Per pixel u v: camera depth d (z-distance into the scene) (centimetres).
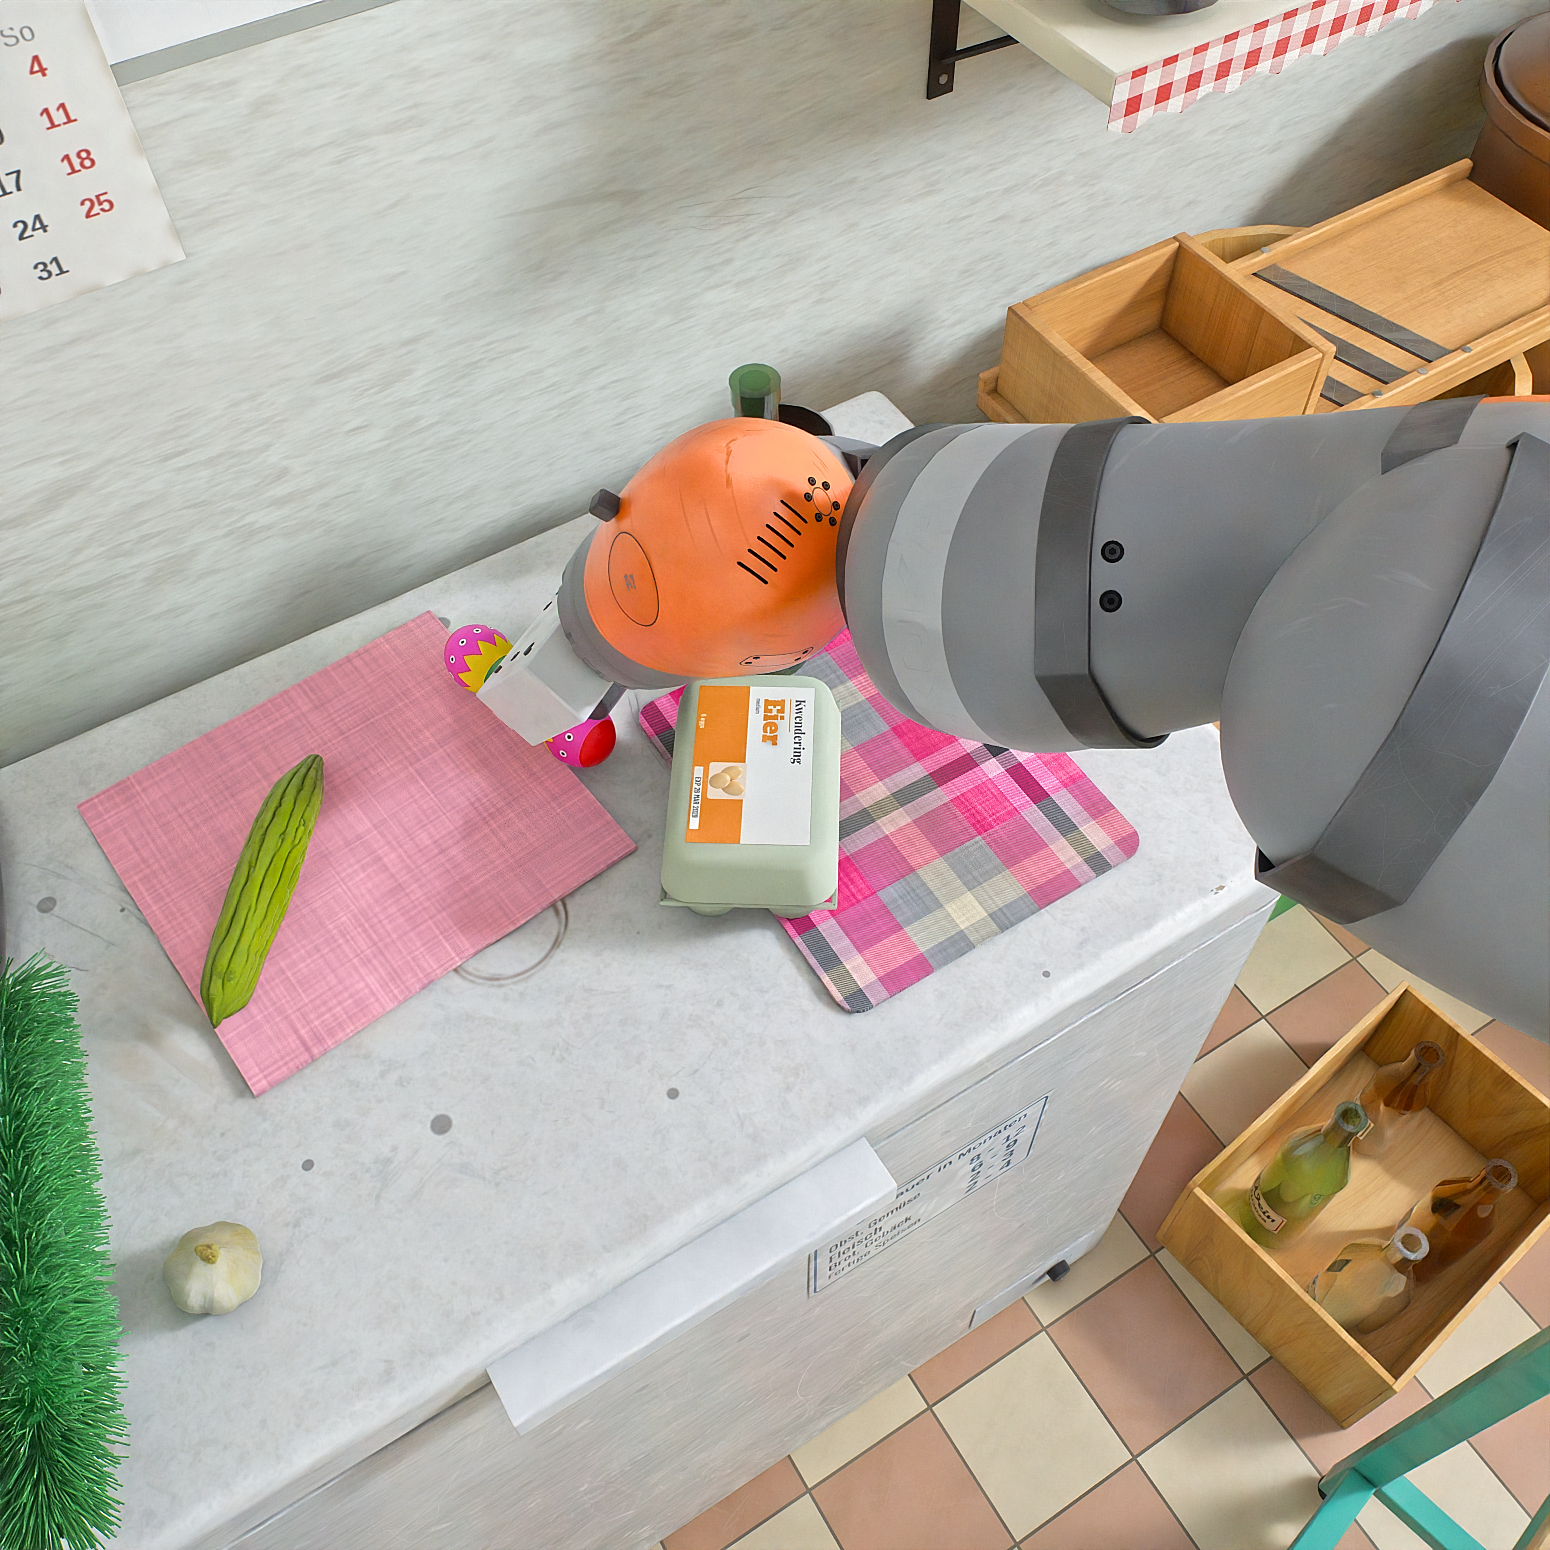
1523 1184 164.1
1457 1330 157.0
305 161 91.3
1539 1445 150.4
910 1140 91.6
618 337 114.8
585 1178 81.4
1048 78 119.9
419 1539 95.7
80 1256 73.3
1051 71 119.5
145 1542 71.5
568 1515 113.8
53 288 88.1
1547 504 41.0
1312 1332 145.0
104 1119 83.9
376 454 110.2
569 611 81.5
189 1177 81.9
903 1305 125.7
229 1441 73.9
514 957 89.5
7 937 91.0
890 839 93.4
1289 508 52.1
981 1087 91.7
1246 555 53.1
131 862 93.5
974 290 133.3
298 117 89.2
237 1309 77.7
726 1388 112.2
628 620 75.3
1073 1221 140.7
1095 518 54.1
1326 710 40.8
